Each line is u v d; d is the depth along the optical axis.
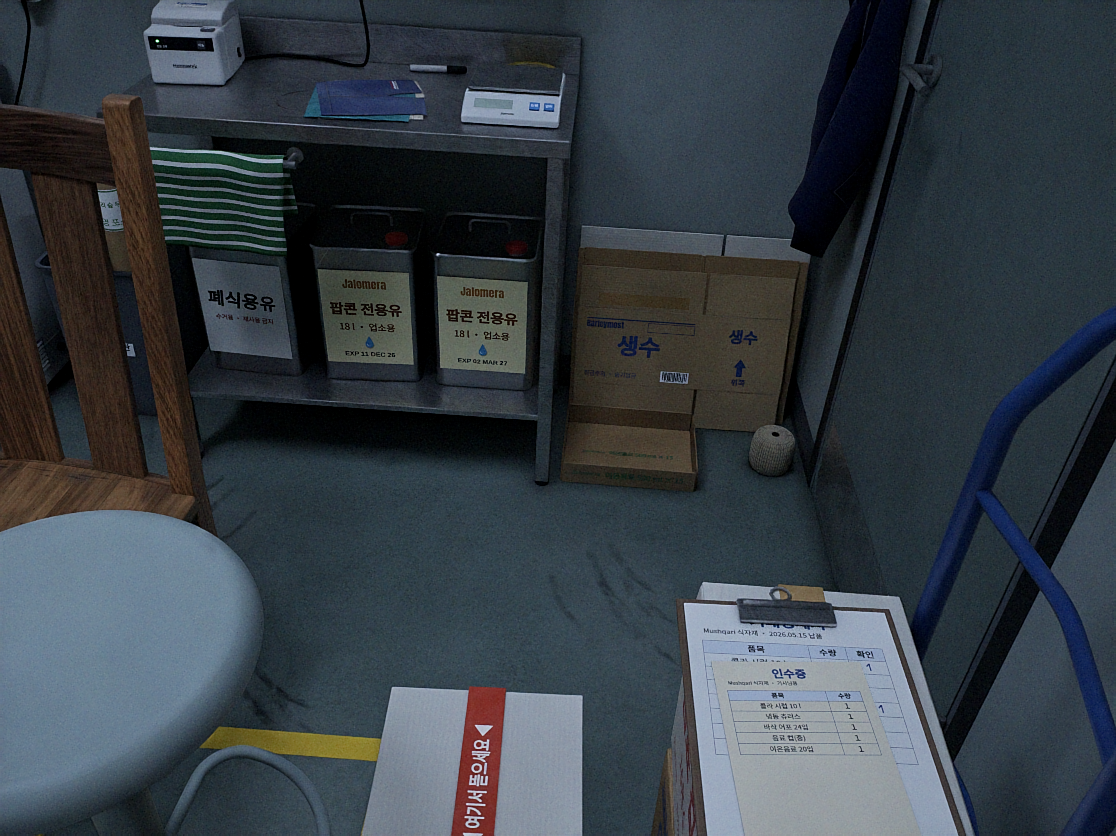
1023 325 1.226
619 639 1.861
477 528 2.104
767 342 2.367
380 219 2.149
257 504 2.136
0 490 1.474
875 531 1.760
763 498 2.236
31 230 2.293
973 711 1.290
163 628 0.838
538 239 2.088
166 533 0.921
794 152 2.172
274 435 2.348
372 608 1.897
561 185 1.790
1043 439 1.153
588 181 2.241
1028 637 1.155
